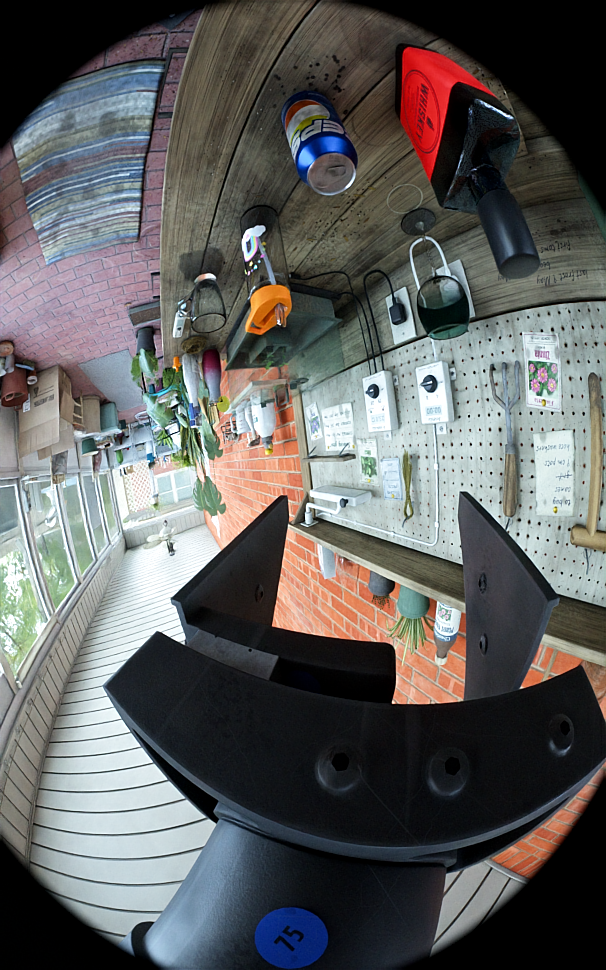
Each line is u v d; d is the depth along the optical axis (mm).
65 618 1879
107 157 311
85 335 1419
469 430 421
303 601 1424
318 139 97
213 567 67
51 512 2143
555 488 225
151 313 1586
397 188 208
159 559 4579
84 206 454
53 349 1273
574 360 140
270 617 102
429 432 492
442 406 413
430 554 551
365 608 884
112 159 336
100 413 3124
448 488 469
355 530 828
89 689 1444
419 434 520
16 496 1363
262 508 1802
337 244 363
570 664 165
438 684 565
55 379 1514
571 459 184
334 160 112
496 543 53
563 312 132
